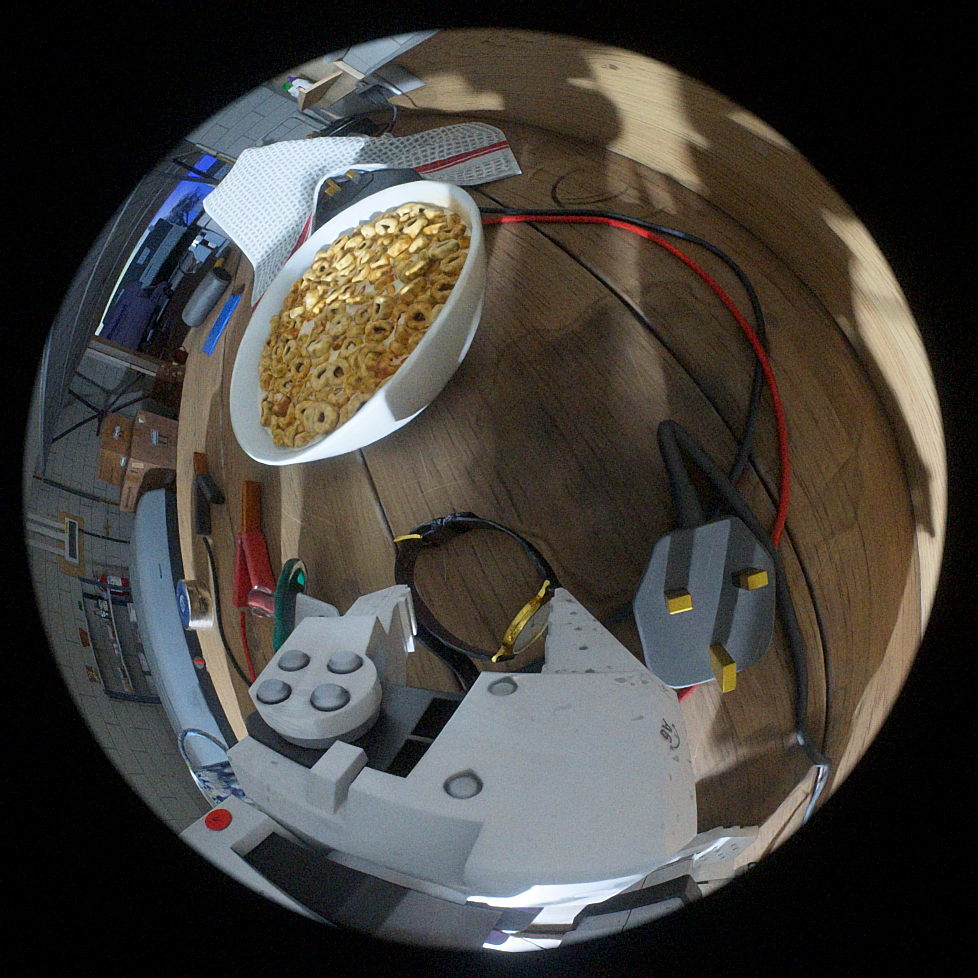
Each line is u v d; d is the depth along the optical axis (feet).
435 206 0.459
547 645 0.241
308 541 0.657
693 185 0.403
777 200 0.202
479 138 0.680
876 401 0.248
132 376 6.672
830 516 0.303
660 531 0.412
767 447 0.363
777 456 0.355
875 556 0.236
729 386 0.395
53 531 2.314
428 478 0.559
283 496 0.714
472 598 0.499
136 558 2.848
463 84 0.491
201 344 1.293
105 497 5.760
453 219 0.424
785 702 0.278
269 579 0.671
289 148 0.637
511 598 0.477
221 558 0.820
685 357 0.426
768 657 0.315
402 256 0.453
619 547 0.430
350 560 0.603
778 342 0.361
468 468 0.534
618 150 0.492
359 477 0.622
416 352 0.344
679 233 0.429
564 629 0.265
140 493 3.763
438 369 0.404
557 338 0.507
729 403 0.393
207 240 1.747
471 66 0.311
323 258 0.573
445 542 0.530
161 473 3.877
